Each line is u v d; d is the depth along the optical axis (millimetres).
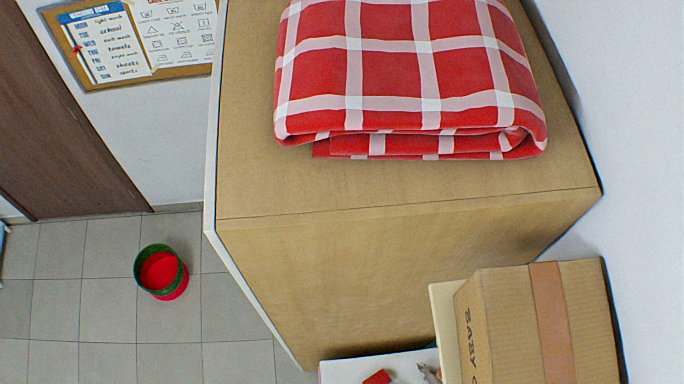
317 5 665
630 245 565
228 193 600
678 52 423
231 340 2420
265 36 729
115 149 2115
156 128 2018
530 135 622
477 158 624
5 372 2207
